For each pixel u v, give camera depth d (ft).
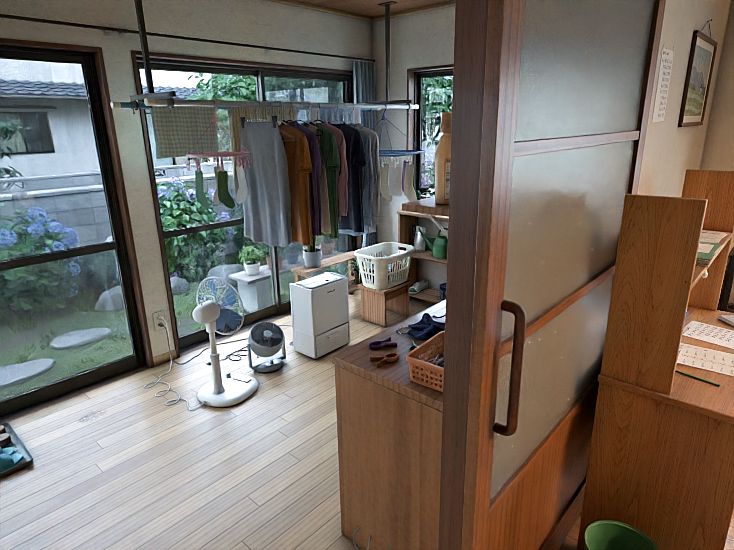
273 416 8.589
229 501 6.675
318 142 9.477
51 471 7.333
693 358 5.421
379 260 11.542
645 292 4.652
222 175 8.073
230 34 10.378
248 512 6.479
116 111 8.987
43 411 8.887
